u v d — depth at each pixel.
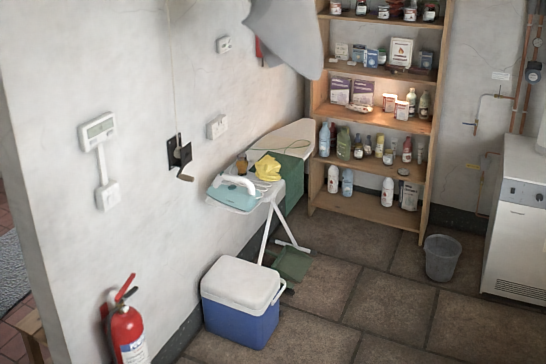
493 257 2.673
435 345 2.477
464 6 2.939
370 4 3.172
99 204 1.718
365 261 3.103
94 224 1.732
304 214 3.580
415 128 3.028
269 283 2.451
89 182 1.682
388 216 3.367
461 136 3.202
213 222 2.561
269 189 2.343
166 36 1.962
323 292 2.846
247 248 3.024
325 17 3.005
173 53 2.024
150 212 2.034
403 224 3.282
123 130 1.805
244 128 2.737
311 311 2.708
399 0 2.928
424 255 3.161
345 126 3.476
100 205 1.717
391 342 2.502
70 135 1.573
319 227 3.434
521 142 2.875
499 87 3.001
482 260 3.112
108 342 1.724
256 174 2.456
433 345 2.477
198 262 2.473
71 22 1.507
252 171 2.497
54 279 1.582
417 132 2.998
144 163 1.949
